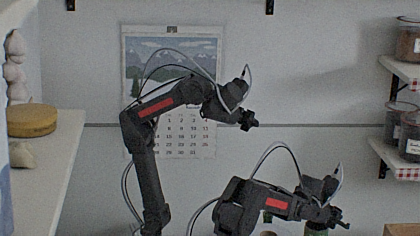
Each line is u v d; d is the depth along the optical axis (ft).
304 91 6.643
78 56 6.276
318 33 6.444
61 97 6.401
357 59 6.581
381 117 6.835
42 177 3.155
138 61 6.336
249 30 6.361
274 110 6.682
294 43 6.454
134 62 6.335
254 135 6.751
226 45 6.390
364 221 7.255
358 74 6.639
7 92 4.391
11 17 1.872
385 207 7.220
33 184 3.078
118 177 6.758
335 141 6.871
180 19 6.253
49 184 3.085
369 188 7.114
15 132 3.609
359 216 7.225
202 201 6.957
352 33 6.480
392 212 7.252
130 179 6.780
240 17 6.307
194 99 5.507
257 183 4.703
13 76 4.314
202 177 6.858
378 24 6.475
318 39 6.465
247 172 6.891
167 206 6.206
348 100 6.728
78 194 6.779
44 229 2.682
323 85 6.642
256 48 6.432
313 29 6.424
